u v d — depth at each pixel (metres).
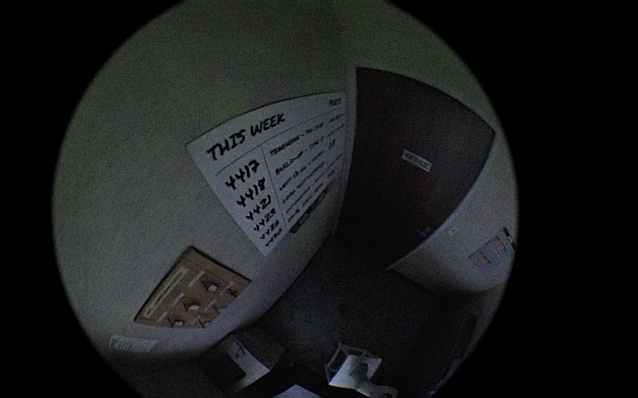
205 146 0.237
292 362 0.959
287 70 0.267
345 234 1.674
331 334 1.136
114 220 0.121
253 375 0.522
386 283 1.351
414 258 0.976
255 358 0.640
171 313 0.291
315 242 1.437
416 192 0.660
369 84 0.433
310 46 0.238
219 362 0.586
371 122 0.614
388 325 0.979
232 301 0.600
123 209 0.138
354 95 0.544
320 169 0.710
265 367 0.580
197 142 0.218
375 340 0.910
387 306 1.152
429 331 0.529
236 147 0.297
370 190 0.985
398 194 0.797
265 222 0.537
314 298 1.482
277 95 0.305
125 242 0.152
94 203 0.068
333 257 1.779
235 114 0.257
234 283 0.543
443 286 0.701
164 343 0.275
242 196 0.388
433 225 0.645
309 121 0.453
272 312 1.443
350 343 0.993
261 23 0.102
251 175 0.378
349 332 1.096
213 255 0.404
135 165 0.137
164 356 0.264
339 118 0.623
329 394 0.399
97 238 0.080
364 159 0.844
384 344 0.821
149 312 0.207
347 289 1.461
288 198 0.590
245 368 0.569
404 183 0.706
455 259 0.503
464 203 0.326
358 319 1.174
